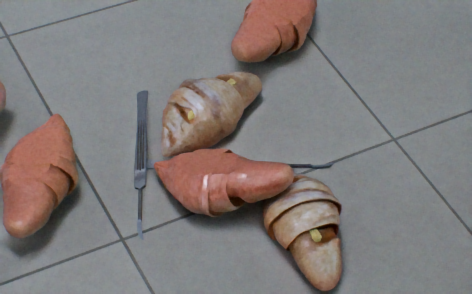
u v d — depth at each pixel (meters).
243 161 1.000
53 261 0.982
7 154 1.011
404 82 1.174
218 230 1.019
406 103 1.152
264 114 1.126
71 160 1.002
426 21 1.245
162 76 1.154
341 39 1.214
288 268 0.995
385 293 0.984
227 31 1.210
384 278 0.995
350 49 1.204
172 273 0.982
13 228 0.948
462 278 1.001
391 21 1.241
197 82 1.081
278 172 0.979
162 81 1.149
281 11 1.160
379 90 1.163
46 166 0.986
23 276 0.968
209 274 0.984
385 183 1.073
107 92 1.132
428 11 1.258
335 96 1.152
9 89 1.125
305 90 1.155
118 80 1.145
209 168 1.002
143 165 1.059
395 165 1.091
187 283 0.976
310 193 0.990
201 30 1.208
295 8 1.167
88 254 0.990
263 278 0.985
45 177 0.979
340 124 1.124
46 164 0.988
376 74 1.179
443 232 1.036
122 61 1.165
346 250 1.014
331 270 0.963
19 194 0.969
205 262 0.993
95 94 1.129
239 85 1.101
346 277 0.993
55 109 1.110
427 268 1.006
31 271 0.973
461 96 1.165
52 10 1.213
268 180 0.979
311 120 1.125
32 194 0.969
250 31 1.135
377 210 1.049
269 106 1.135
